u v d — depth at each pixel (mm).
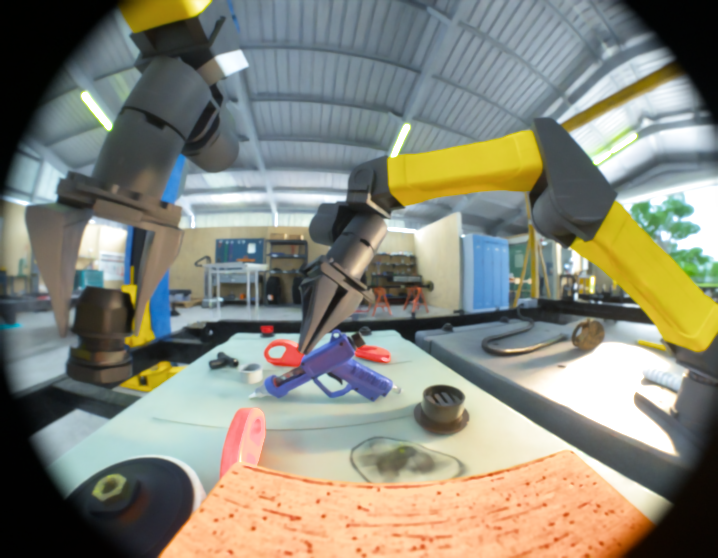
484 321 936
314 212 5976
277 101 2488
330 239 289
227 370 327
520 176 167
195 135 119
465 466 142
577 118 1683
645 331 1401
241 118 2679
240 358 394
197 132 119
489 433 183
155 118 73
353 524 60
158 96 64
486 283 3998
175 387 228
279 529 52
